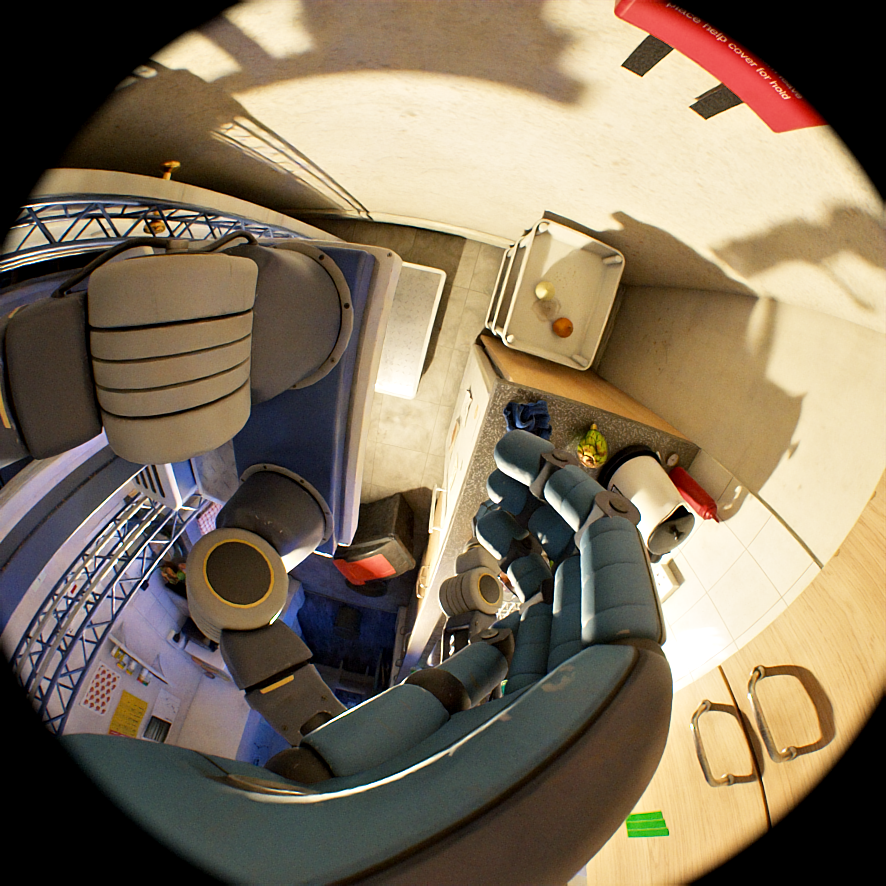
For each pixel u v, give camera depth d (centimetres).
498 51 11.0
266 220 54.8
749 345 47.1
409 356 123.7
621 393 97.8
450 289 125.4
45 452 5.0
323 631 288.6
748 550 40.7
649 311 91.5
